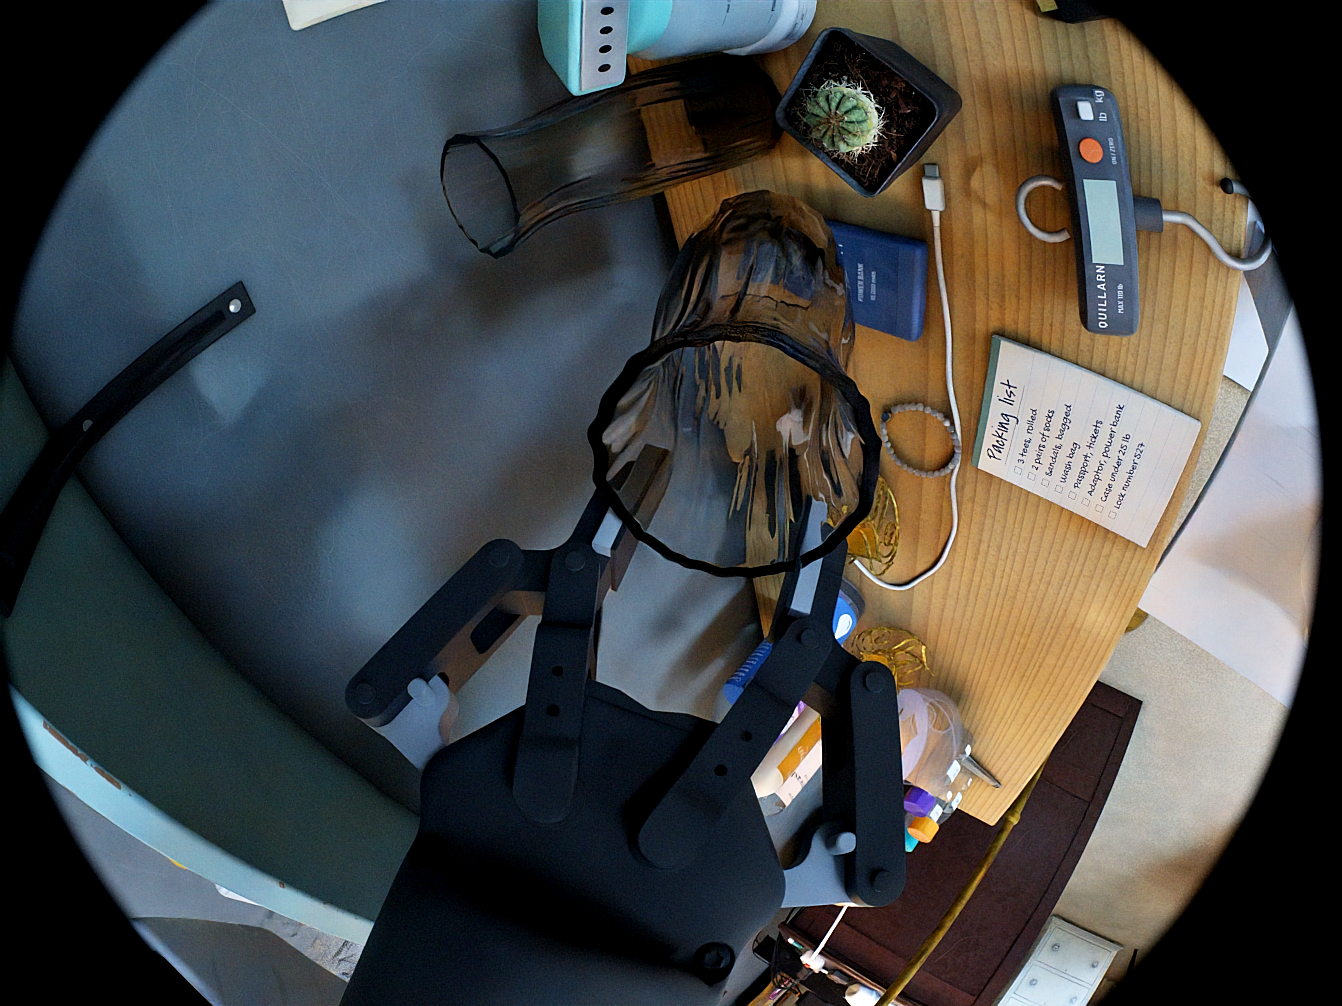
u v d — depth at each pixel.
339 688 0.394
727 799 0.109
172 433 0.260
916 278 0.315
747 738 0.121
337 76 0.249
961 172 0.262
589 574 0.145
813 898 0.106
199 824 0.146
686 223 0.440
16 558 0.108
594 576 0.144
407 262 0.335
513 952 0.073
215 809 0.167
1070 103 0.167
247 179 0.241
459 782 0.114
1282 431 0.199
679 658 0.705
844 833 0.109
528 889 0.100
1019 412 0.327
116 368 0.221
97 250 0.188
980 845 1.088
